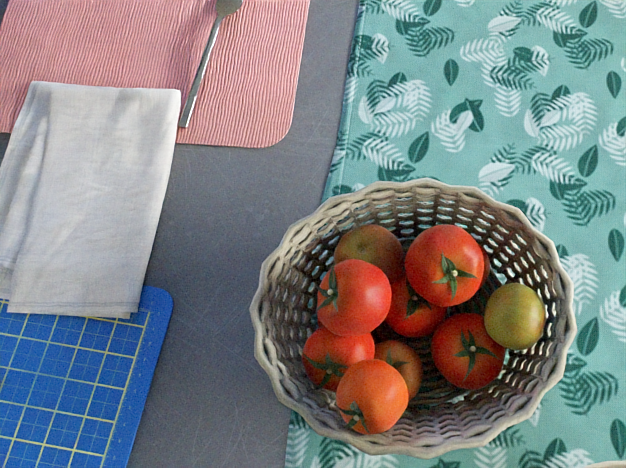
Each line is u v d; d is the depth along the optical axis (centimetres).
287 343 51.3
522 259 58.3
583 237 59.0
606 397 54.3
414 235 58.3
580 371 55.0
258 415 53.8
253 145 61.8
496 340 49.4
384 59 65.3
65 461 52.2
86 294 56.3
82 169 60.3
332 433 45.8
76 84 64.0
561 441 53.1
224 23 66.5
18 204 59.3
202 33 66.0
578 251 58.6
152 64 64.8
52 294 56.4
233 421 53.6
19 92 63.7
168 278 57.7
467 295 49.4
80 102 62.1
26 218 58.9
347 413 45.0
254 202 60.2
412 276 49.3
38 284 56.5
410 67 65.0
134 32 66.1
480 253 49.8
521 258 54.3
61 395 54.0
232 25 66.4
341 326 46.2
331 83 64.4
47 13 66.8
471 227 55.7
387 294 47.4
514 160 61.6
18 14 66.8
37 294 56.4
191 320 56.4
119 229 58.3
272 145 62.1
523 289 49.9
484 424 46.6
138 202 59.0
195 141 61.9
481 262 49.7
